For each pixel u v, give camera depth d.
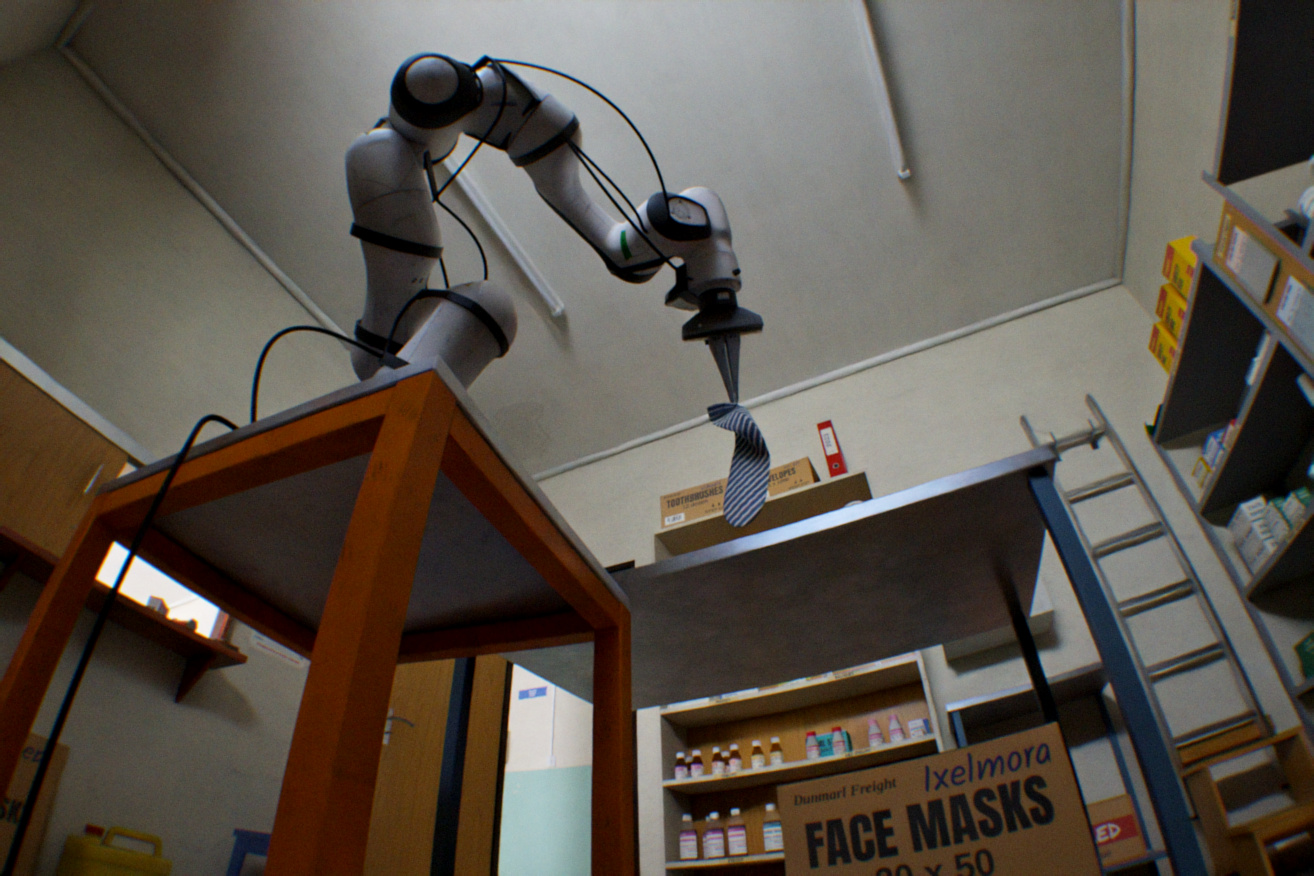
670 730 2.441
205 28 1.822
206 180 2.325
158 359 2.032
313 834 0.201
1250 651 1.709
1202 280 1.617
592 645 0.993
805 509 2.872
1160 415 2.172
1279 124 1.181
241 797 1.813
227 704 1.910
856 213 2.682
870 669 2.139
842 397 3.361
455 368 0.712
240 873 1.679
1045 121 2.277
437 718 2.652
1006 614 1.001
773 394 3.547
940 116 2.299
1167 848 0.402
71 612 0.404
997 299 3.060
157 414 1.980
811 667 1.125
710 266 0.914
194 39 1.845
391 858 2.101
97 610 1.540
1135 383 2.555
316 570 0.579
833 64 2.150
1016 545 0.804
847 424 3.237
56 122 1.694
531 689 4.838
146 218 2.073
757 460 0.858
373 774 0.241
